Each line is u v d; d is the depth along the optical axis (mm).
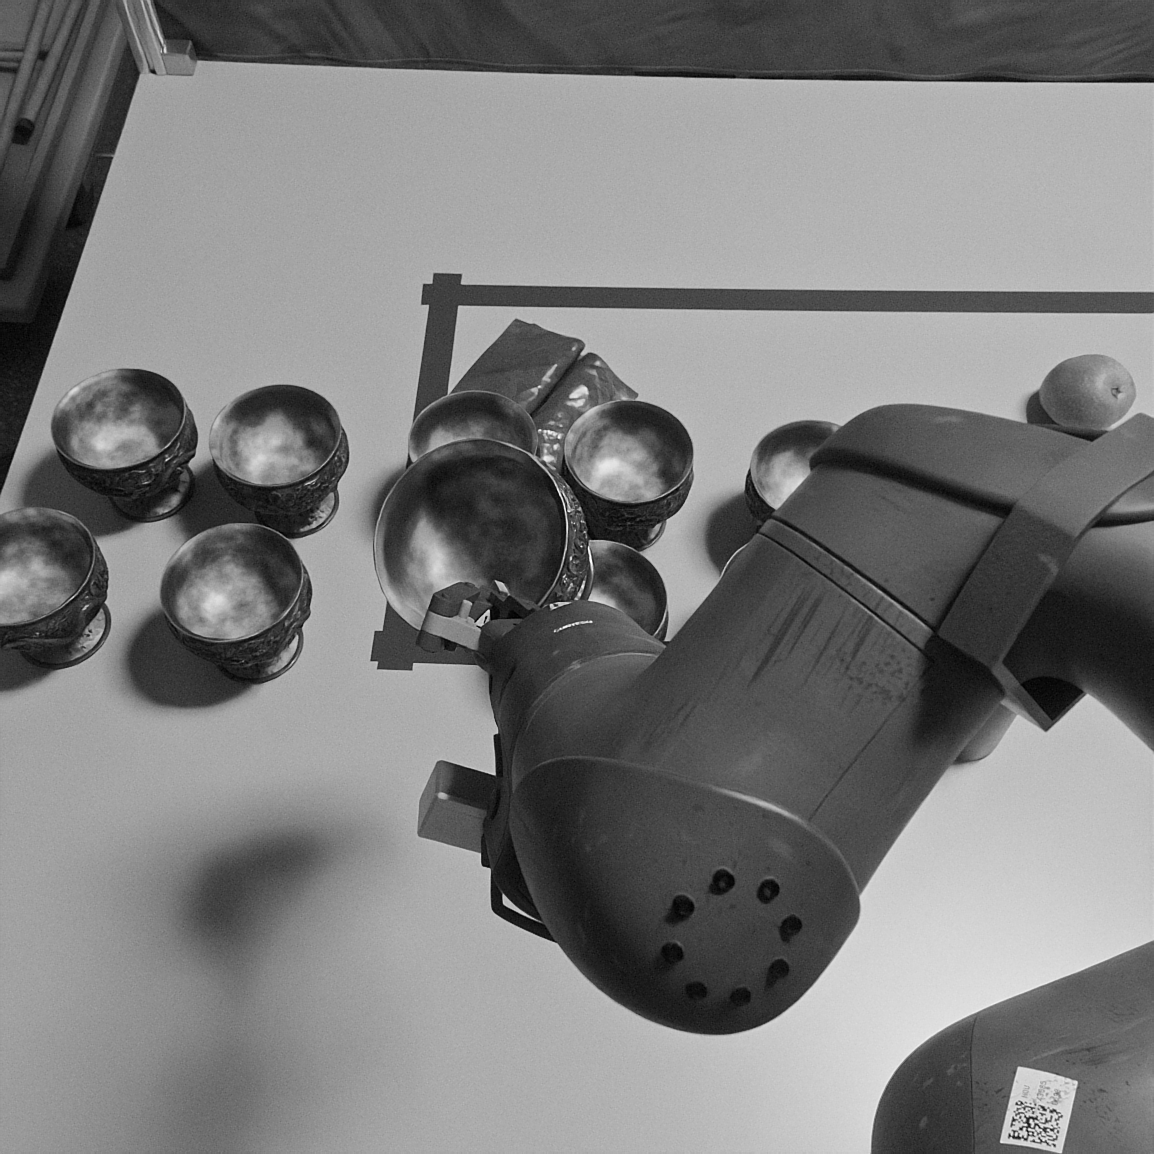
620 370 1247
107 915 959
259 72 1484
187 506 1158
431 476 694
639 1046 909
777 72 1482
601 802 354
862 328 1277
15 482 1171
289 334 1270
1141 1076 540
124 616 1096
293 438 1137
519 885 465
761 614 355
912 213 1365
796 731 343
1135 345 1265
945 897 967
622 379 1241
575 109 1454
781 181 1392
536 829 382
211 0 1435
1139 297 1299
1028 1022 574
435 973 936
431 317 1283
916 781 355
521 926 497
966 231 1350
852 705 342
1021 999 598
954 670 345
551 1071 900
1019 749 1033
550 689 448
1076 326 1278
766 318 1284
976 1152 526
